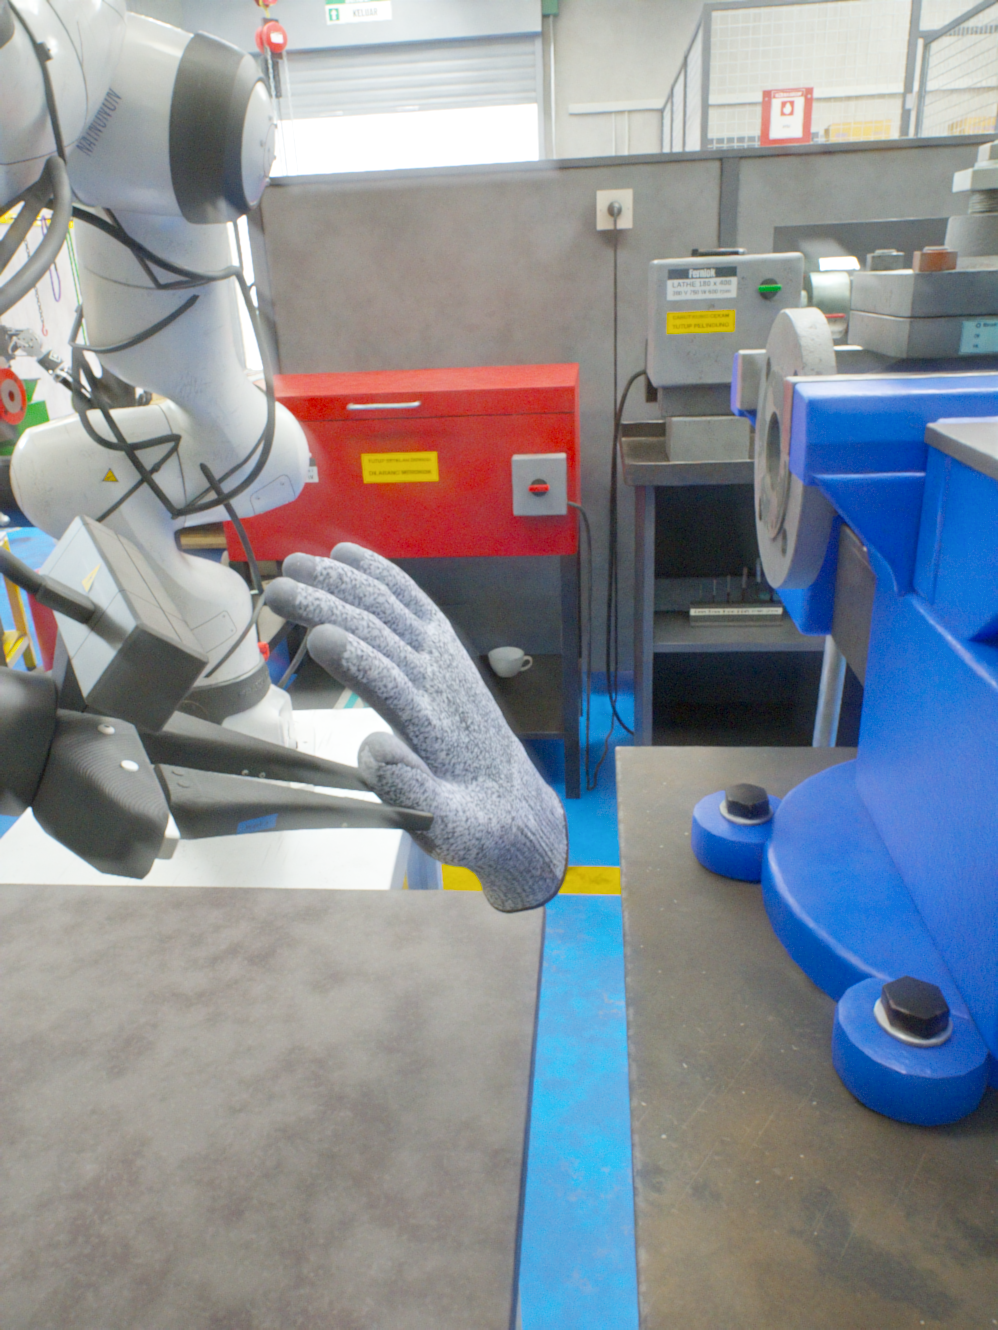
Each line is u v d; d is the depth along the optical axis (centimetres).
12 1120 51.6
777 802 55.9
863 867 49.5
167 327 72.7
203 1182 47.5
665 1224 34.5
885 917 45.7
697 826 54.5
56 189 40.3
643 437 232.4
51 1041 57.0
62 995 60.7
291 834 91.2
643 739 206.8
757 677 248.0
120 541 37.9
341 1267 43.1
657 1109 39.3
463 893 68.8
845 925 45.3
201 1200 46.6
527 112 1379.6
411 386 206.5
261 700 94.2
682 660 248.1
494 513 205.3
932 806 43.4
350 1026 57.0
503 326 248.1
